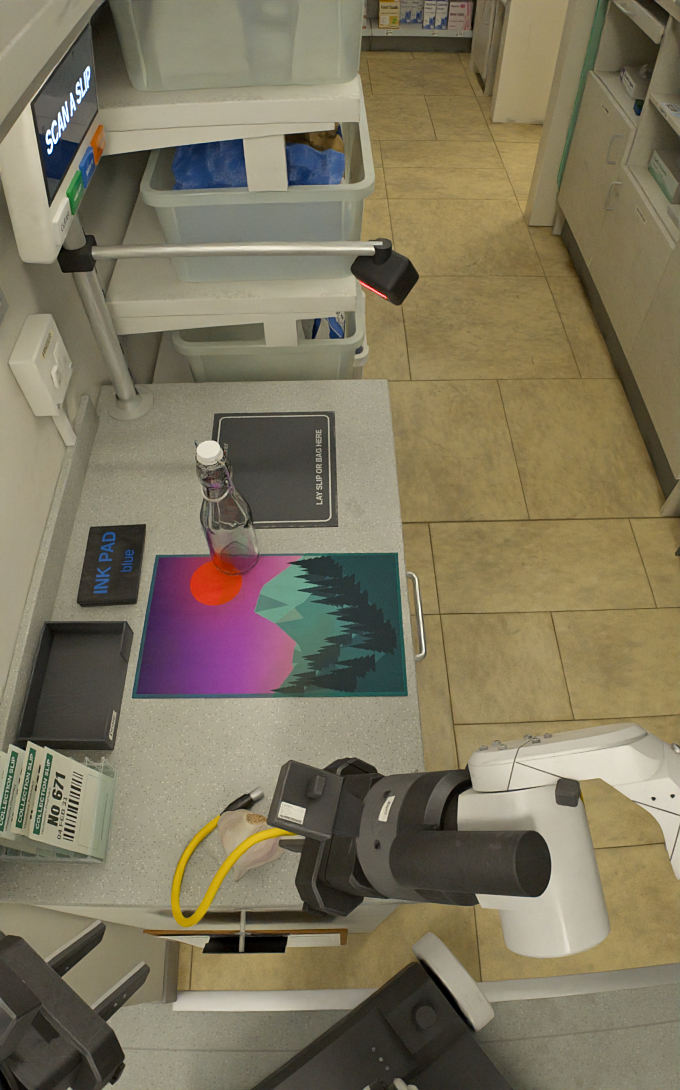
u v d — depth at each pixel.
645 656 1.723
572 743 0.368
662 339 1.886
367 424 0.959
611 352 2.373
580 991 1.292
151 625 0.776
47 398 0.748
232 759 0.690
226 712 0.719
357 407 0.978
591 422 2.195
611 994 1.288
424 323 2.478
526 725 1.621
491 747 0.419
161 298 0.933
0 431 0.689
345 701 0.726
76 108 0.575
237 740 0.702
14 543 0.719
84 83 0.588
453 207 2.948
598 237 2.302
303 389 0.999
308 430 0.950
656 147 2.013
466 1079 1.079
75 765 0.617
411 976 1.160
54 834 0.567
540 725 1.621
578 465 2.090
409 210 2.929
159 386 1.003
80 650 0.756
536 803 0.371
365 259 0.785
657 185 1.992
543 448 2.129
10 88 0.232
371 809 0.455
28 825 0.558
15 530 0.722
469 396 2.261
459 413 2.216
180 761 0.689
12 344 0.716
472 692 1.669
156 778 0.678
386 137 3.346
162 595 0.798
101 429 0.953
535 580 1.853
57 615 0.784
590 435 2.162
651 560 1.891
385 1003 1.130
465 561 1.887
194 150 0.851
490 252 2.746
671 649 1.734
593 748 0.359
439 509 1.991
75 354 0.905
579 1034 1.248
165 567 0.820
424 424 2.187
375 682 0.737
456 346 2.406
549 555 1.900
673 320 1.815
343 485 0.896
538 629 1.768
